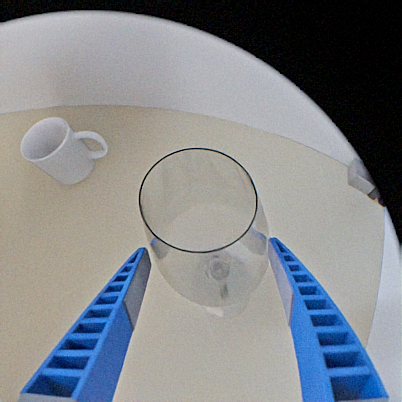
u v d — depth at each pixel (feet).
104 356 0.330
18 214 1.545
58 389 0.334
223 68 0.666
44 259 1.483
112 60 0.850
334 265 0.897
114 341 0.358
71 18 0.583
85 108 1.339
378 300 0.780
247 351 1.104
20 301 1.556
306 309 0.253
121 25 0.590
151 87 0.996
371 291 0.810
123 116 1.252
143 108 1.202
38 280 1.503
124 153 1.270
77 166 1.244
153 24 0.543
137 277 0.441
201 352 1.188
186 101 1.017
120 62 0.853
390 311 0.664
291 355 1.017
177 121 1.138
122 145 1.270
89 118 1.333
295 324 0.286
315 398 0.201
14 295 1.572
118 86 1.064
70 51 0.826
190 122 1.111
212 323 1.163
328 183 0.852
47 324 1.492
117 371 0.365
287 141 0.912
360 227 0.803
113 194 1.310
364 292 0.830
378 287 0.787
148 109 1.191
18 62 0.945
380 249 0.758
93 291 1.379
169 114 1.150
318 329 0.227
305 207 0.931
